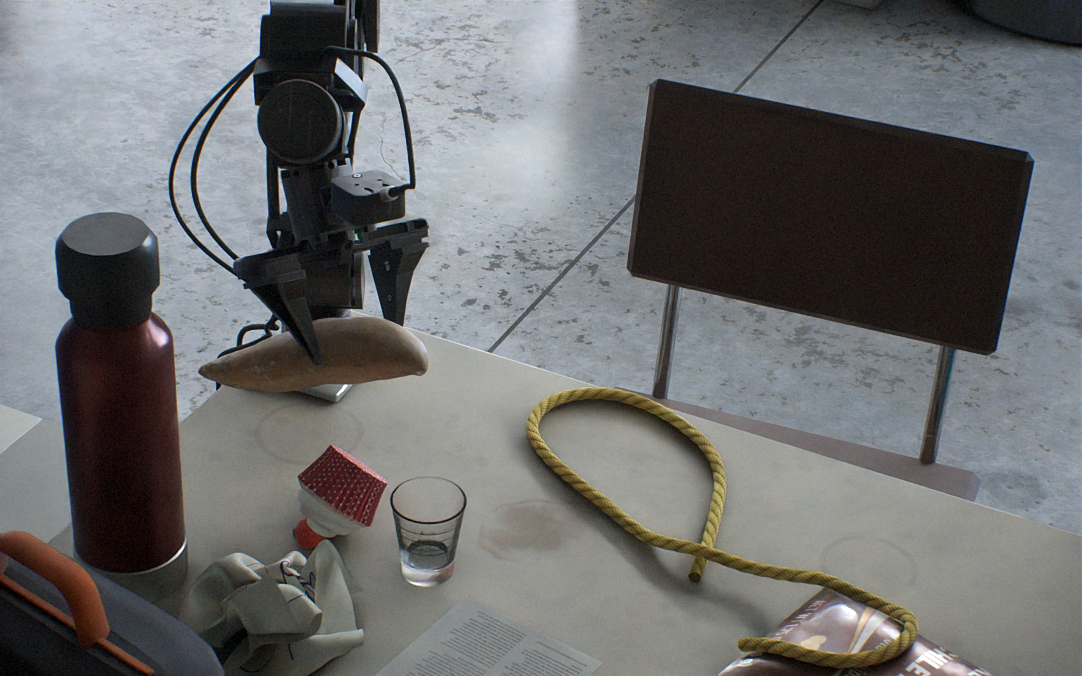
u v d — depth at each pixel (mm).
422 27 4243
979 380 3285
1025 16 4304
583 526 1748
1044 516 3008
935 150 2168
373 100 3974
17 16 4209
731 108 2224
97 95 3946
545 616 1654
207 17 4240
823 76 4134
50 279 3416
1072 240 3651
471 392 1900
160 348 1550
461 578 1687
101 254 1492
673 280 2309
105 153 3765
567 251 3553
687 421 1861
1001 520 1777
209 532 1722
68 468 1603
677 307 2350
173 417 1590
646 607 1667
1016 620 1672
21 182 3669
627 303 3427
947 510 1786
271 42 1698
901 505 1789
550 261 3524
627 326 3371
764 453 1842
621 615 1658
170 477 1608
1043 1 4269
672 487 1796
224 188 3680
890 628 1586
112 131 3833
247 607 1578
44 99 3924
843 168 2206
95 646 1372
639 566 1708
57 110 3891
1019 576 1717
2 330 3289
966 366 3316
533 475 1802
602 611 1661
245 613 1578
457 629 1636
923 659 1555
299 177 1707
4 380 3179
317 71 1688
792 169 2224
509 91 4027
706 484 1802
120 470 1576
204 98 3953
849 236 2228
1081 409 3231
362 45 1948
